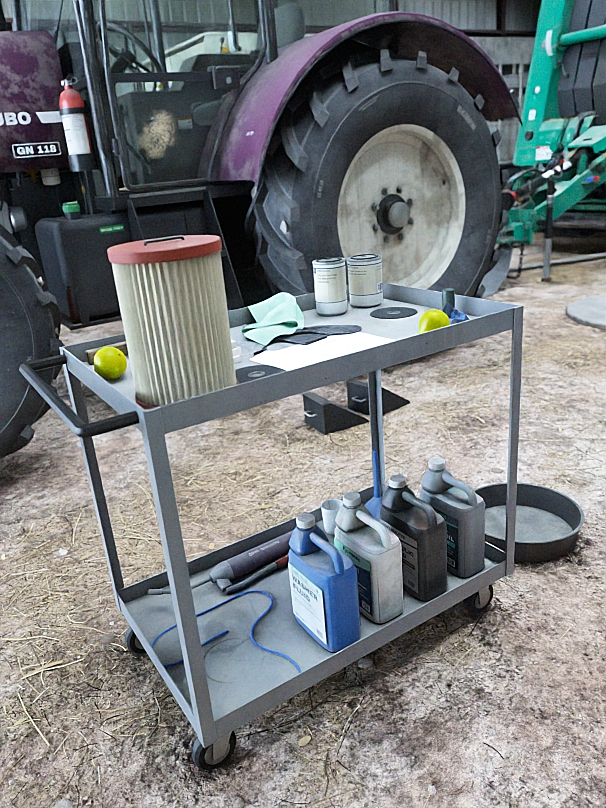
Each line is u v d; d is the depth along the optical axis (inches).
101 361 52.78
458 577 68.45
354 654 58.37
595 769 52.22
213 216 127.75
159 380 44.32
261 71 129.30
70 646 71.24
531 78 262.39
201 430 125.96
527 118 264.54
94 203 129.48
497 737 55.79
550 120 258.87
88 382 52.93
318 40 119.69
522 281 229.25
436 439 112.99
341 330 61.49
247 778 54.15
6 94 116.80
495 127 387.43
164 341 43.11
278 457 111.65
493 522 86.77
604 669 61.79
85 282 121.76
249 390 45.25
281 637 62.20
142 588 69.88
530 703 58.83
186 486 104.47
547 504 87.64
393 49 147.65
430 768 53.57
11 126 118.50
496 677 62.00
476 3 656.40
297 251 125.29
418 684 62.02
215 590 69.93
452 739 55.99
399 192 141.22
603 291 204.82
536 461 102.24
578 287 213.02
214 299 44.03
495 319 57.21
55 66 120.05
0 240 98.99
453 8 641.80
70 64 129.14
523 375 139.38
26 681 66.83
